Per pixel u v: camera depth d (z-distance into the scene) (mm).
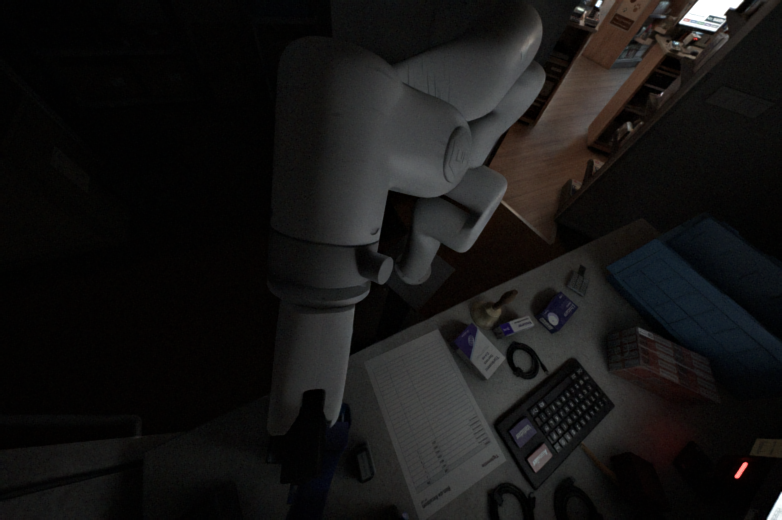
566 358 663
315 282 149
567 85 4266
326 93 120
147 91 2359
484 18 276
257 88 2872
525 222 2257
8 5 1691
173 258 1620
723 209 1676
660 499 464
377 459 496
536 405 579
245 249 1726
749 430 626
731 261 740
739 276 734
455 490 486
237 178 2074
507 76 259
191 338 1382
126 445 474
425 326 658
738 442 606
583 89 4266
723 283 765
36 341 1277
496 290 749
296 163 131
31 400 1152
